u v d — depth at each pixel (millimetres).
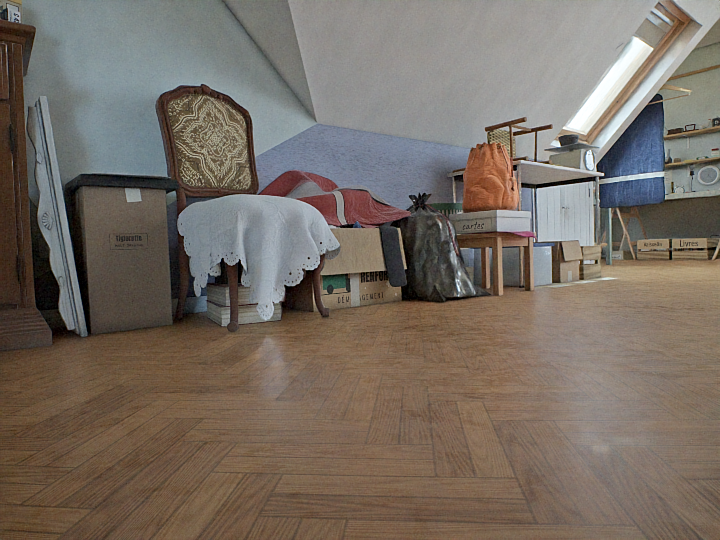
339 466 558
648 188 4072
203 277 1596
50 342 1409
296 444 626
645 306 1774
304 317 1821
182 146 1872
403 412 734
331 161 2546
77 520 457
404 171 2881
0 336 1333
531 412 712
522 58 2861
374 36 2267
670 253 5393
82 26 1810
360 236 2093
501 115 3167
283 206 1638
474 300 2175
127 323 1653
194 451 614
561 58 3031
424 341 1278
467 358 1068
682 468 516
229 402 813
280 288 1625
